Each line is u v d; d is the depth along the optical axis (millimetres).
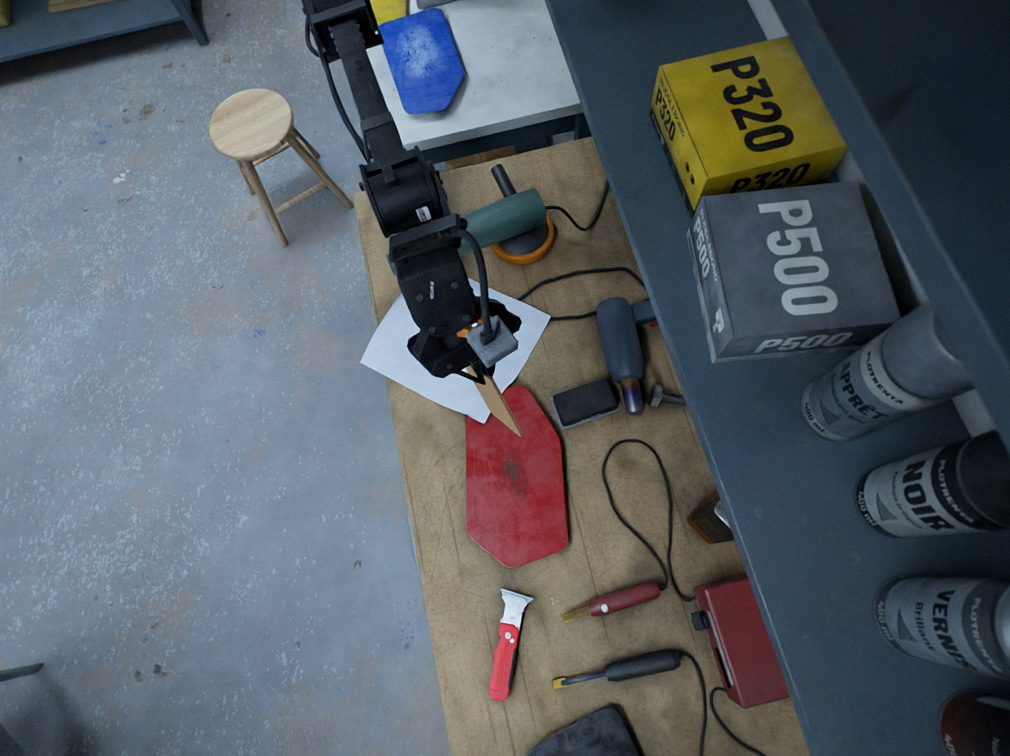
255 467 2085
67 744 1834
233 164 2523
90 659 1911
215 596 1951
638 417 1146
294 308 2281
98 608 1961
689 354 595
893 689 490
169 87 2686
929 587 451
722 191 608
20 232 2474
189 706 1848
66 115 2669
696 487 1097
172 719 1839
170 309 2312
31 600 1982
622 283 1241
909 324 402
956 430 555
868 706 487
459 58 1468
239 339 2252
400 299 1244
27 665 1863
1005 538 522
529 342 1210
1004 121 243
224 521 2030
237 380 2197
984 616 380
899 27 262
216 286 2333
